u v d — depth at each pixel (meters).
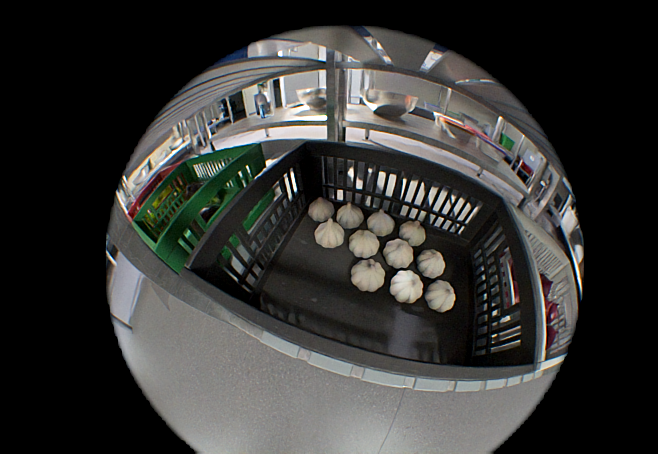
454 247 0.335
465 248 0.332
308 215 0.368
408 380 0.221
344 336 0.244
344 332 0.247
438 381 0.212
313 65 0.243
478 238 0.281
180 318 0.365
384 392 0.314
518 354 0.104
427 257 0.278
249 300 0.246
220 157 0.309
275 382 0.318
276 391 0.306
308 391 0.313
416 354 0.228
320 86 1.654
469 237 0.312
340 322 0.255
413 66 0.159
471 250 0.305
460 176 0.217
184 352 0.312
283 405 0.289
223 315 0.243
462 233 0.313
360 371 0.231
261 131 1.279
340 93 0.385
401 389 0.316
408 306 0.269
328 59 0.218
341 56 0.239
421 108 1.265
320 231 0.301
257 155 0.285
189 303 0.165
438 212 0.301
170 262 0.167
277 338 0.249
